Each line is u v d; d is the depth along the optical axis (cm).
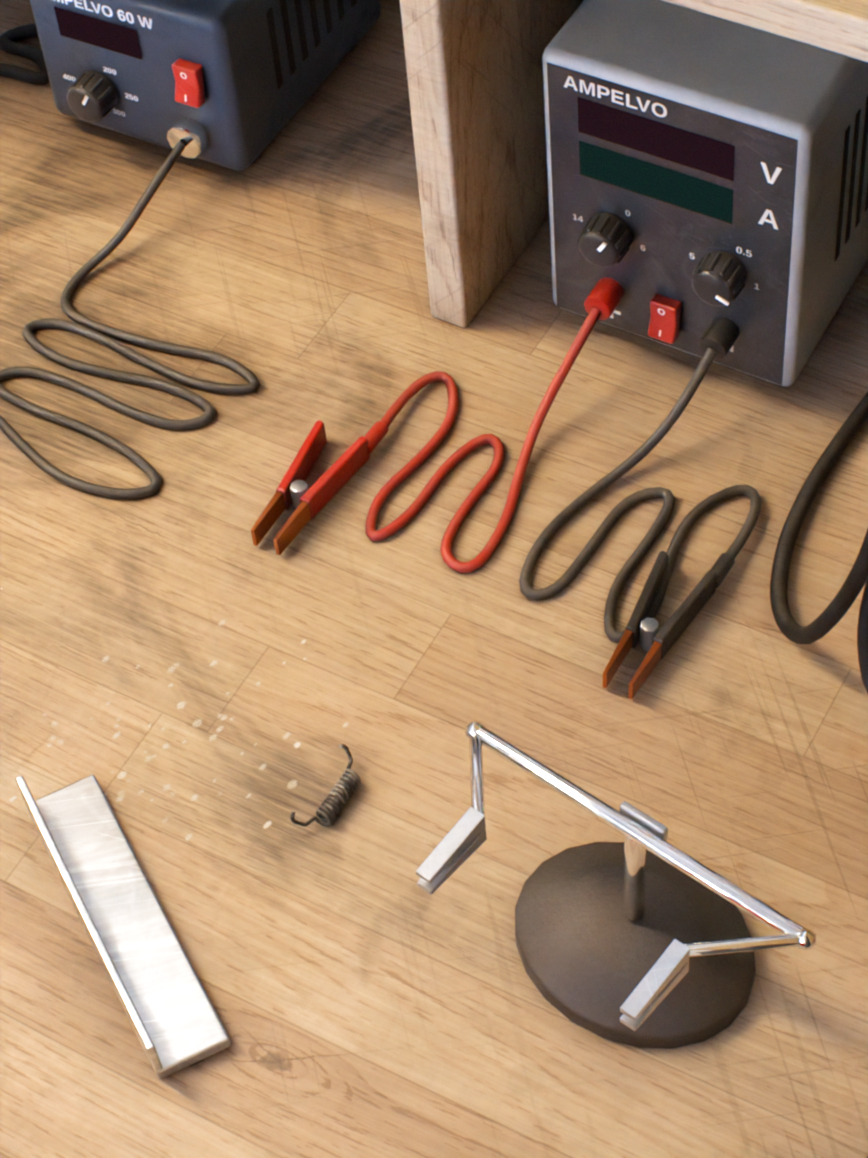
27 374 98.1
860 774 83.1
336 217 102.9
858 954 78.7
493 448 93.6
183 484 94.0
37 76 109.9
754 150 84.1
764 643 87.0
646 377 95.7
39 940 81.5
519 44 91.9
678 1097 76.0
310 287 100.3
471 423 94.8
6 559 92.3
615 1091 76.3
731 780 83.4
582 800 74.0
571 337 97.4
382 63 109.3
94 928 78.8
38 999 80.0
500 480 92.8
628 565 89.2
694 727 84.9
